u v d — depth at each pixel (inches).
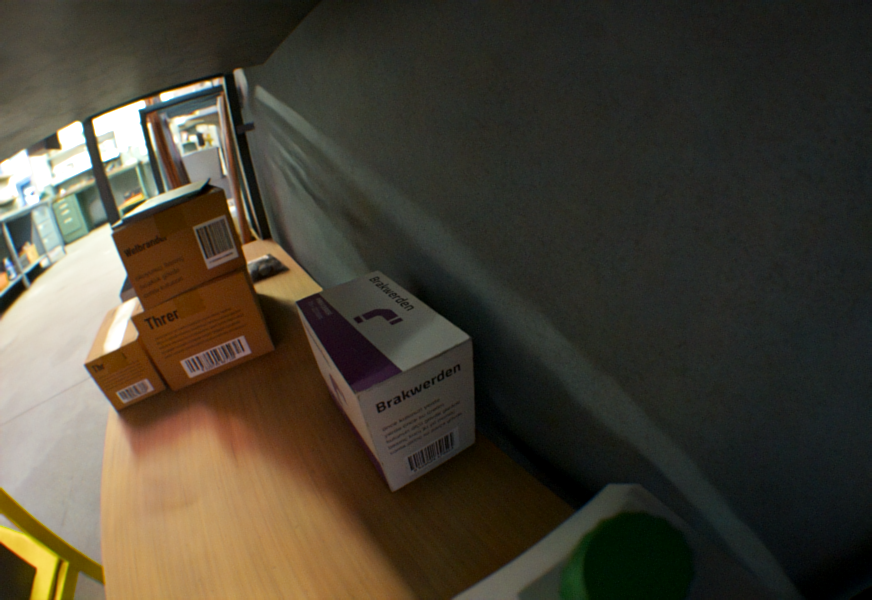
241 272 20.90
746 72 3.97
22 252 89.13
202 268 19.81
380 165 17.14
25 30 2.26
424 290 18.59
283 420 18.40
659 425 9.17
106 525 11.14
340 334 13.72
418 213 16.08
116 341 18.73
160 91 31.04
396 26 11.50
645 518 3.44
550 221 10.15
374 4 11.80
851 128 2.54
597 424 11.57
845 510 3.49
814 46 2.41
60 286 76.43
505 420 16.95
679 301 7.51
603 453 11.76
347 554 11.61
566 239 9.92
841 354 3.94
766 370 5.79
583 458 12.87
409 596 9.97
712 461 7.66
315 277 39.12
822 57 2.39
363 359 12.24
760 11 2.95
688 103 5.38
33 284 91.67
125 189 190.39
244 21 8.61
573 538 4.26
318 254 34.05
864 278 3.20
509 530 11.99
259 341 23.44
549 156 9.15
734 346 6.46
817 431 4.59
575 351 11.33
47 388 31.87
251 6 7.51
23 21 1.97
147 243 16.81
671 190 6.65
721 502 7.50
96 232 165.87
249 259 41.91
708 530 8.05
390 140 15.45
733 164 5.15
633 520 3.47
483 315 15.06
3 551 5.70
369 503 13.74
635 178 7.31
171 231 17.65
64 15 2.89
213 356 21.83
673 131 5.98
